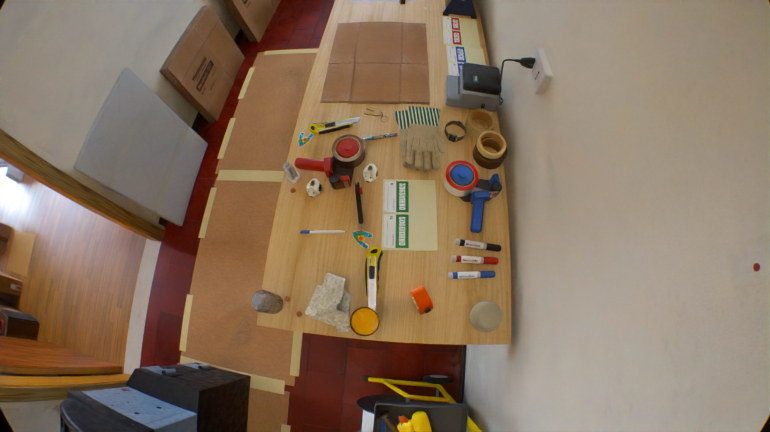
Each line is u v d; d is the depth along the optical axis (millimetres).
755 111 171
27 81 658
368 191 975
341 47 1220
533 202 815
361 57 1190
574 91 586
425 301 784
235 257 1658
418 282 869
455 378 1415
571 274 581
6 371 589
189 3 1600
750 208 187
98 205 1161
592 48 496
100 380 1087
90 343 1422
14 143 649
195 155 1829
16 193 1887
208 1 1797
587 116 540
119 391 841
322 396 1388
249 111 2047
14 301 1474
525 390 701
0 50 484
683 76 277
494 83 977
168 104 1643
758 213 175
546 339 647
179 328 1500
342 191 976
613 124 454
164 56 1509
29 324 1325
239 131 1983
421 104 1102
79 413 550
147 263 1642
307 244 914
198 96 1805
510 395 791
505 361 883
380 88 1123
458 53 1206
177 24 1547
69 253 1657
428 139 1006
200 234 1711
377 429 754
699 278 255
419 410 774
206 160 1908
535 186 806
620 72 419
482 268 880
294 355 1463
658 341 306
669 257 313
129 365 1394
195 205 1786
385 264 890
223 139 1966
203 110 1889
